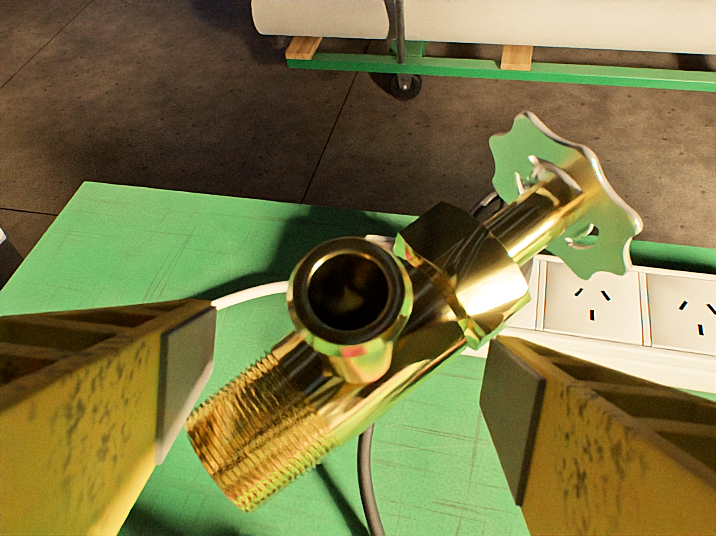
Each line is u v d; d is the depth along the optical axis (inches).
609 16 59.64
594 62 74.89
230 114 74.97
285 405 3.78
